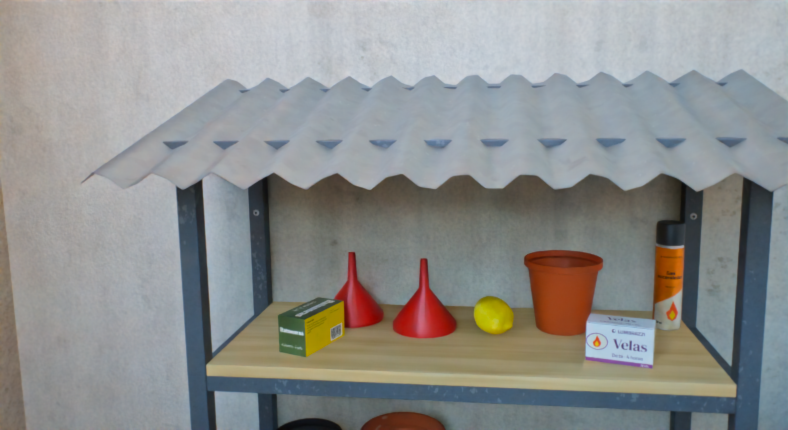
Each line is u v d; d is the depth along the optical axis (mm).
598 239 1262
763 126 937
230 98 1230
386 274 1325
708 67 1193
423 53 1253
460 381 991
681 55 1196
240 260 1359
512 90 1134
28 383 1463
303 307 1114
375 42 1261
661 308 1159
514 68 1236
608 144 915
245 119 1097
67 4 1326
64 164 1377
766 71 1182
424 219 1299
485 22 1230
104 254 1395
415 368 1013
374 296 1334
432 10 1239
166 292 1390
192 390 1049
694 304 1226
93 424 1458
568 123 968
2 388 1407
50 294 1425
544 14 1215
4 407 1414
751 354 932
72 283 1414
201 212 1022
